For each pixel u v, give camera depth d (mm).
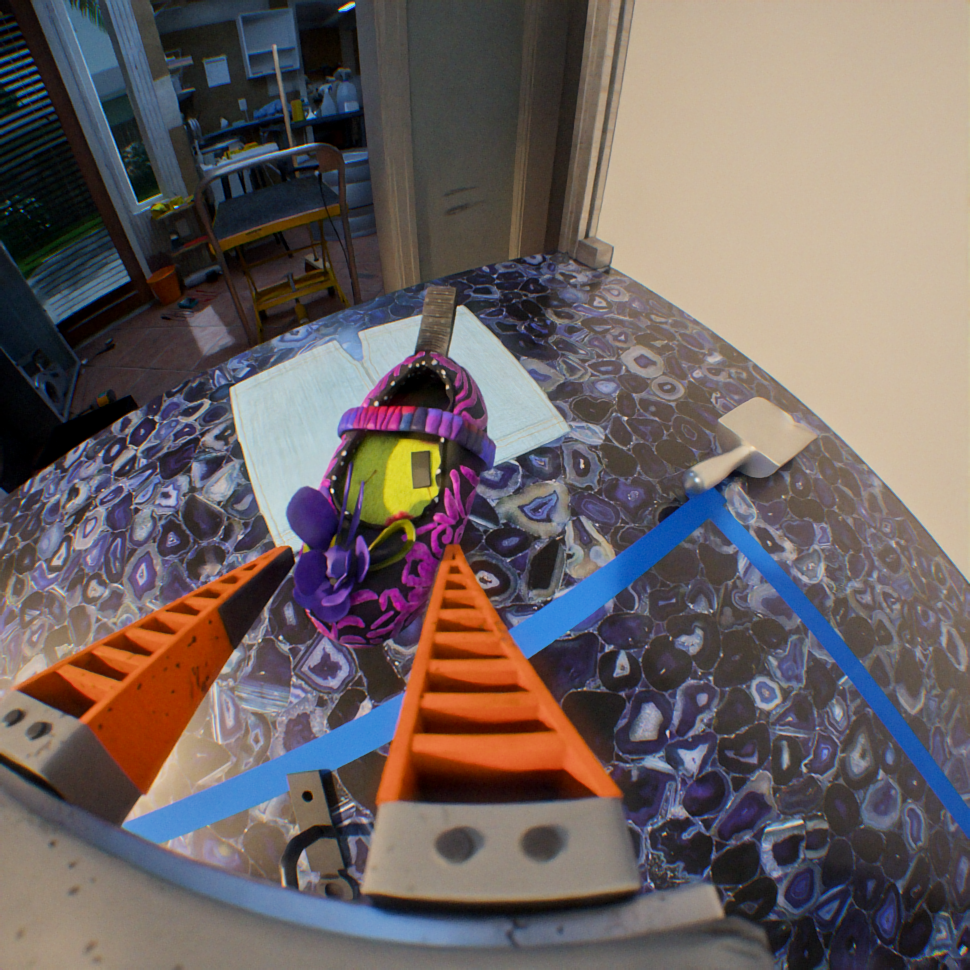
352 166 1917
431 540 128
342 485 150
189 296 1975
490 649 77
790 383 393
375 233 2368
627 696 220
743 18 186
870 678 210
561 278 508
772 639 236
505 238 1243
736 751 194
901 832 137
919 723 181
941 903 96
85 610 223
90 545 256
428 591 129
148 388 1463
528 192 1097
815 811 162
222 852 148
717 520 293
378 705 214
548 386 373
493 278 498
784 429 357
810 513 300
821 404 367
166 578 248
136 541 263
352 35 4056
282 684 216
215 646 83
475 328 420
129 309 1912
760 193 302
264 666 221
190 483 298
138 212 1531
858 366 306
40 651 195
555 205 1239
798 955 105
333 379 369
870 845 138
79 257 1430
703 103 283
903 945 88
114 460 311
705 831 166
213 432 332
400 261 1079
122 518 274
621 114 369
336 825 170
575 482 310
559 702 219
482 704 59
